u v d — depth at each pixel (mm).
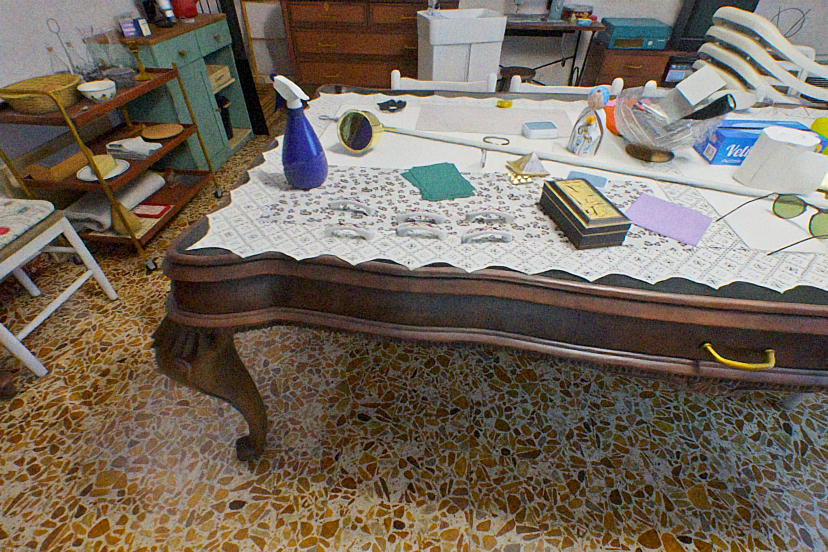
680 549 1045
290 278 732
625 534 1071
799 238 743
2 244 1262
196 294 726
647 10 2828
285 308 758
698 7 2454
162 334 825
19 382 1428
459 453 1236
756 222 783
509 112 1239
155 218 1937
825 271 670
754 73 1461
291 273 709
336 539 1062
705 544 1054
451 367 1477
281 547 1048
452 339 714
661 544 1054
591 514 1108
